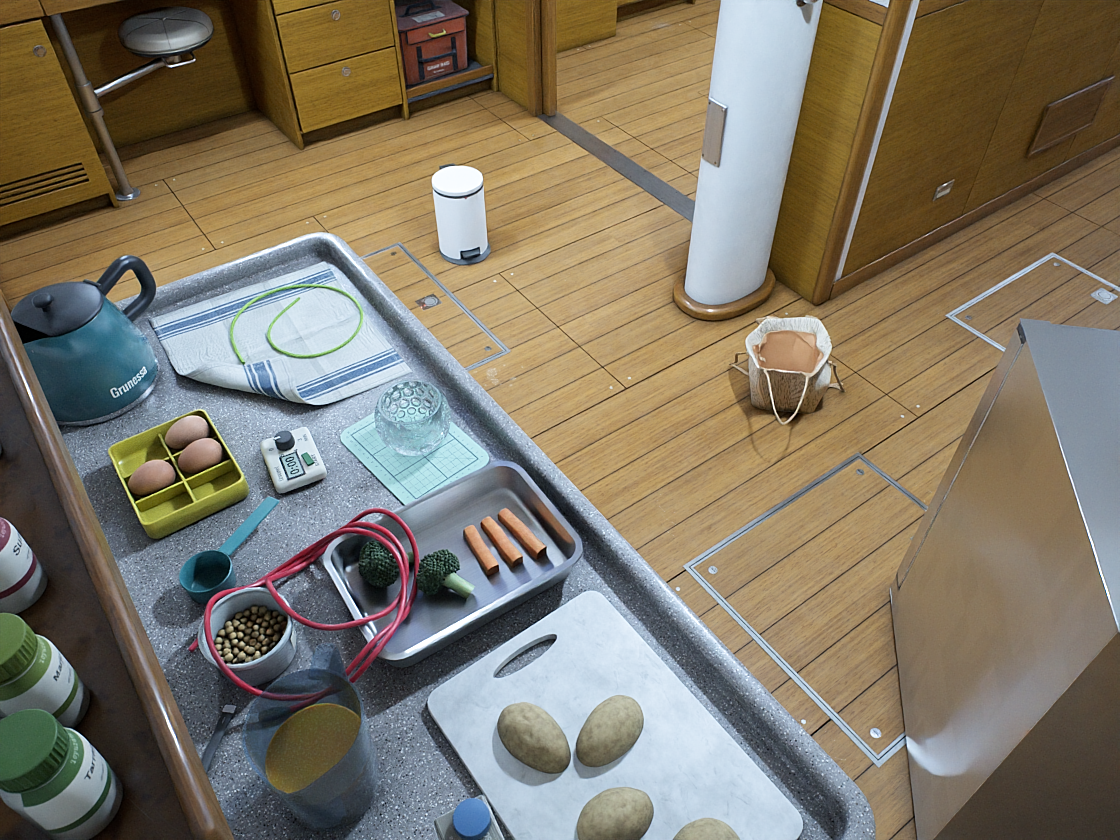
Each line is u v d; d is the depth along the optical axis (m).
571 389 2.557
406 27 3.591
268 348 1.295
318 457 1.117
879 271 2.951
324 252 1.463
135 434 1.171
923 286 2.914
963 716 1.510
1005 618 1.386
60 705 0.543
